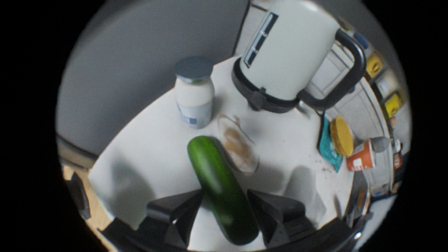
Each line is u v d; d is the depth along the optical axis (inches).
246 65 7.54
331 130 8.21
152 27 4.17
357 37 4.03
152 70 6.98
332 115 11.22
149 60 6.07
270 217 3.10
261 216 3.19
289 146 7.83
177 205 2.30
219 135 6.97
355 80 3.49
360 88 6.54
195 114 4.97
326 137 8.54
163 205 2.05
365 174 9.48
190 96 4.05
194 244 3.55
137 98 7.36
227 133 7.16
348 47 2.96
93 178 2.80
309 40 4.01
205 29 7.86
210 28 8.15
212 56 11.96
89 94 2.74
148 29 4.06
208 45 9.98
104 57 2.62
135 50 4.45
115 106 5.55
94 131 4.16
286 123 8.73
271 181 6.38
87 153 3.71
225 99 8.30
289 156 7.46
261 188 6.06
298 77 6.16
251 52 6.74
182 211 2.41
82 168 3.21
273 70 6.33
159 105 6.82
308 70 5.65
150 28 4.12
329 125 8.95
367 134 8.02
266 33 5.14
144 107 8.75
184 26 6.08
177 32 6.11
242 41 13.41
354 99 7.98
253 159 6.79
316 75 10.21
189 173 5.56
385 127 4.84
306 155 7.86
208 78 3.96
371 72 4.89
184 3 4.18
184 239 2.09
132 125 5.68
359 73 3.05
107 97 4.44
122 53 3.71
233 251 3.72
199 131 6.77
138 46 4.43
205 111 5.15
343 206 6.17
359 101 7.50
